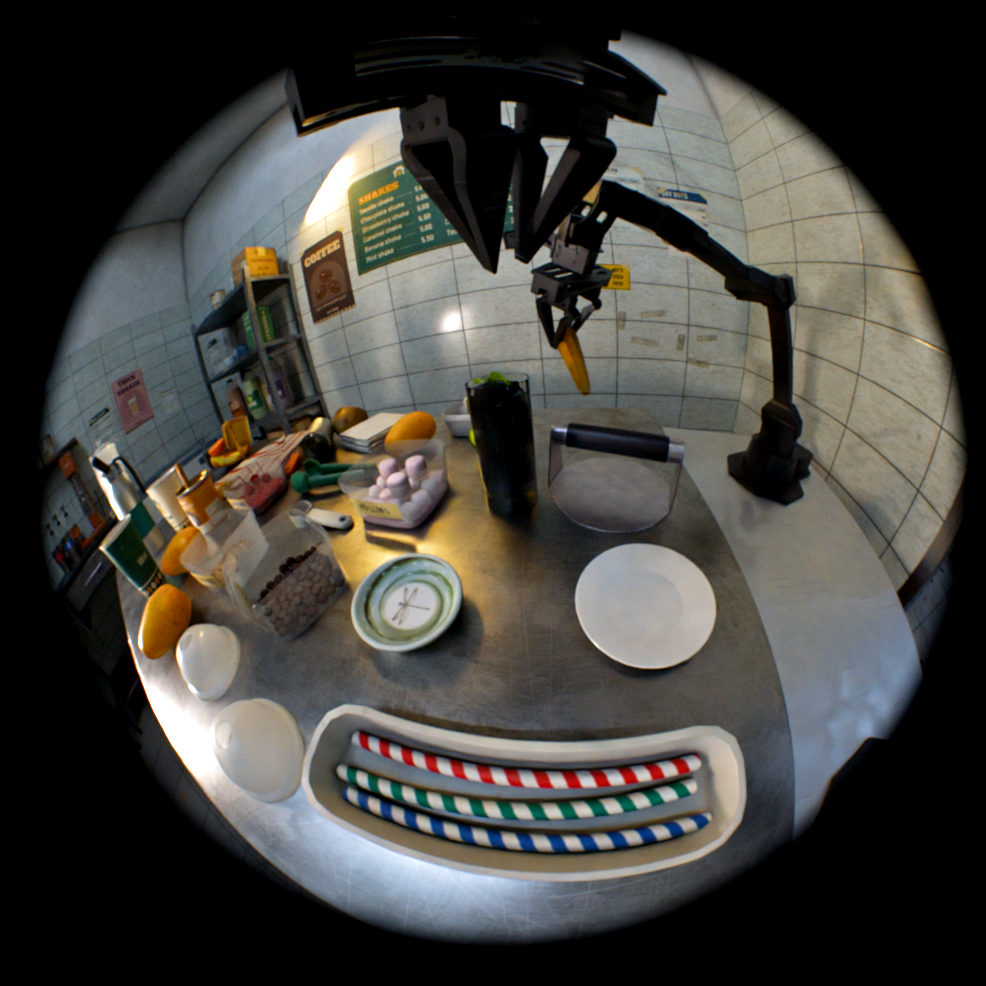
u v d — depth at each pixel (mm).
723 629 152
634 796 71
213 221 608
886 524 201
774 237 385
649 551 221
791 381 315
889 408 180
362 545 289
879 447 229
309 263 877
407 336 1060
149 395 851
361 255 859
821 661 138
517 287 887
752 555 313
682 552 225
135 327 550
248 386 1068
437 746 112
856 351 251
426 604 210
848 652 118
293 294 947
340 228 778
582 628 185
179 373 1095
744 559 313
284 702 131
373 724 118
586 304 877
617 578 211
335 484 420
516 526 291
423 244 823
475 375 1117
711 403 963
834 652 134
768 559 297
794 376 540
